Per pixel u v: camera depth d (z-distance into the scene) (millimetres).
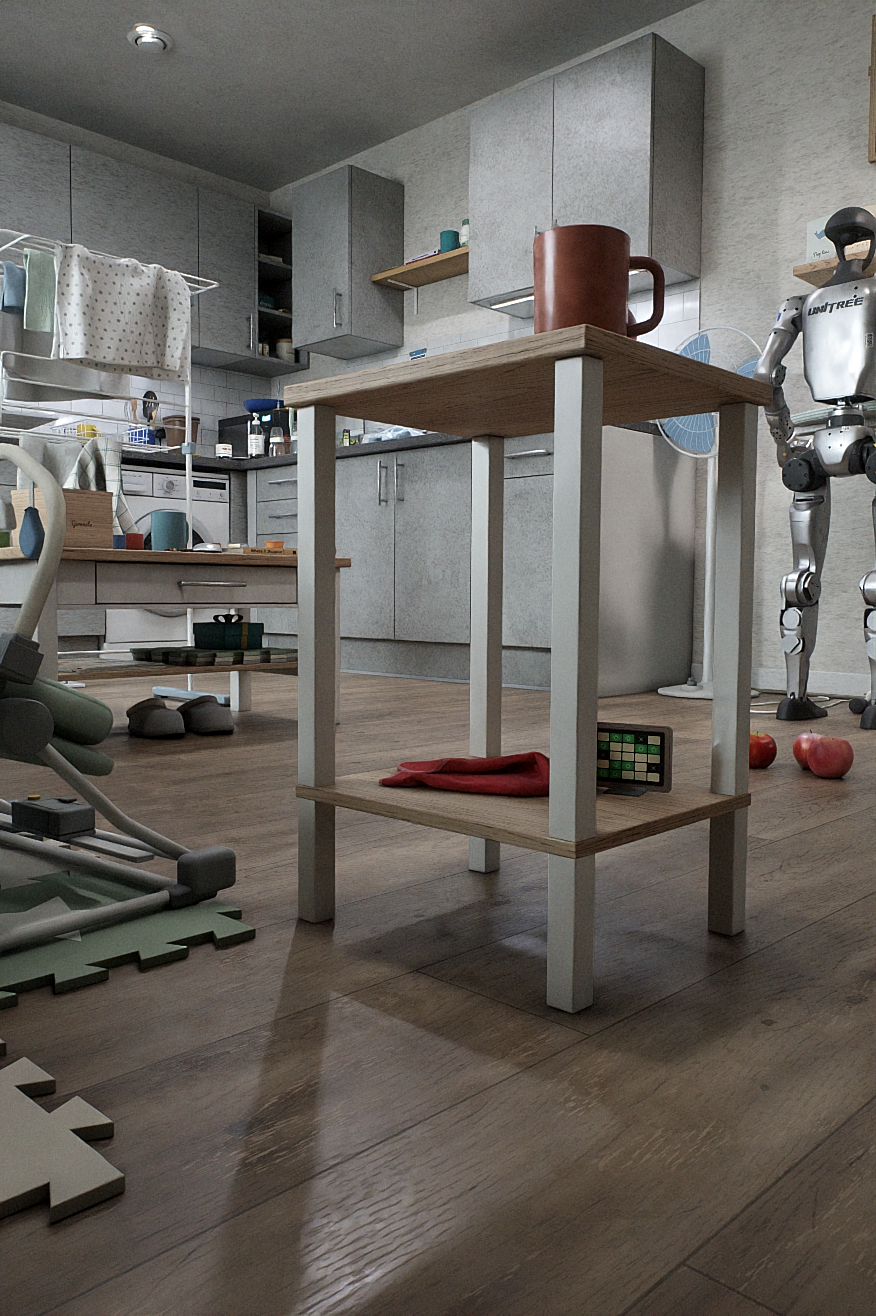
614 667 3387
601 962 942
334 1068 729
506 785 995
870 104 3195
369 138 4714
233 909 1058
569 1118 662
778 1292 499
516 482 3523
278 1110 670
